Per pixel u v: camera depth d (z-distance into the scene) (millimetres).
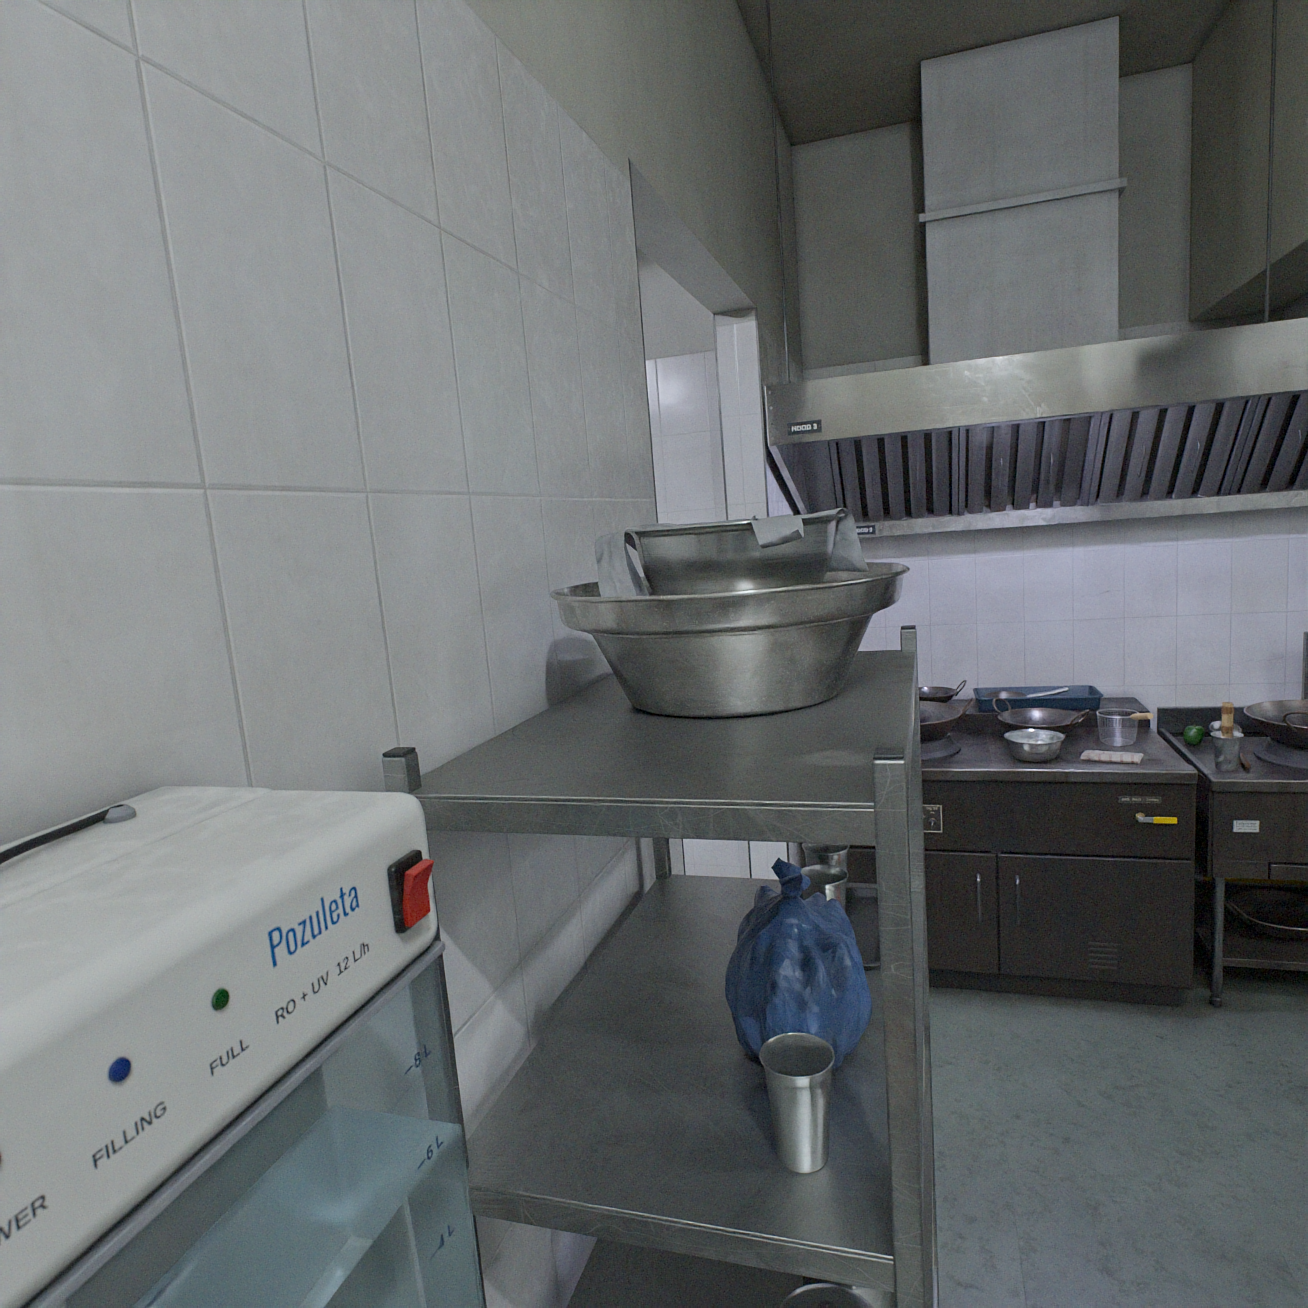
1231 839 2926
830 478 3605
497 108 1126
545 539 1228
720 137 2412
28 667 520
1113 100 2986
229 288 680
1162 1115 2556
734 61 2634
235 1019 386
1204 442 3187
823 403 2756
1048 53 3018
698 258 2284
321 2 796
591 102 1455
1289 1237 2112
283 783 720
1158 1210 2221
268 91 727
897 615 3983
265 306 717
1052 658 3819
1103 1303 1979
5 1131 290
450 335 997
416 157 940
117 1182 329
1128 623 3706
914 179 3662
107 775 567
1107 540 3677
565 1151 881
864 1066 978
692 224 2083
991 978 3261
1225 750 2982
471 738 1015
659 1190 819
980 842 3135
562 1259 1209
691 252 2229
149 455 605
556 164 1306
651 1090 966
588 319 1412
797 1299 949
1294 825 2864
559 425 1287
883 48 3036
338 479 799
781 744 859
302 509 752
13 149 520
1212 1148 2414
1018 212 3126
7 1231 290
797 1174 826
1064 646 3796
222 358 671
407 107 926
